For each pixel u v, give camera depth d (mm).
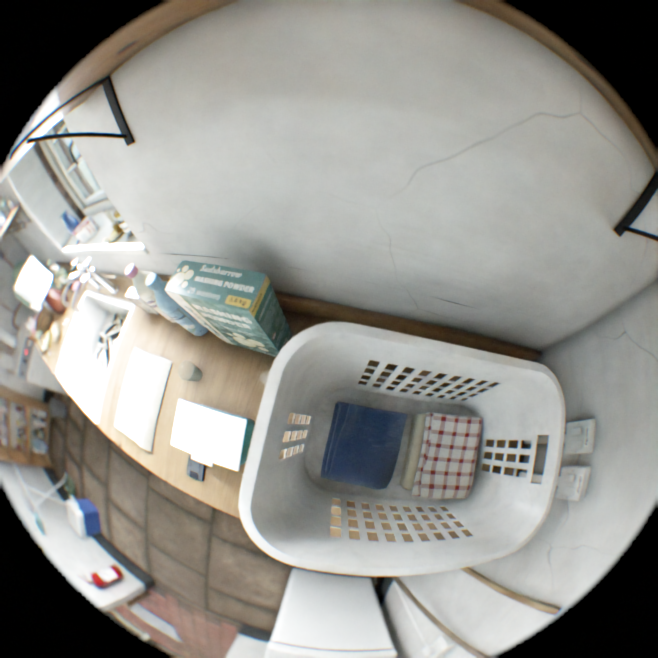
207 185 287
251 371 574
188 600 554
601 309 269
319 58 107
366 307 560
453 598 307
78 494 771
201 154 229
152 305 506
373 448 455
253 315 340
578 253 205
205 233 409
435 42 64
